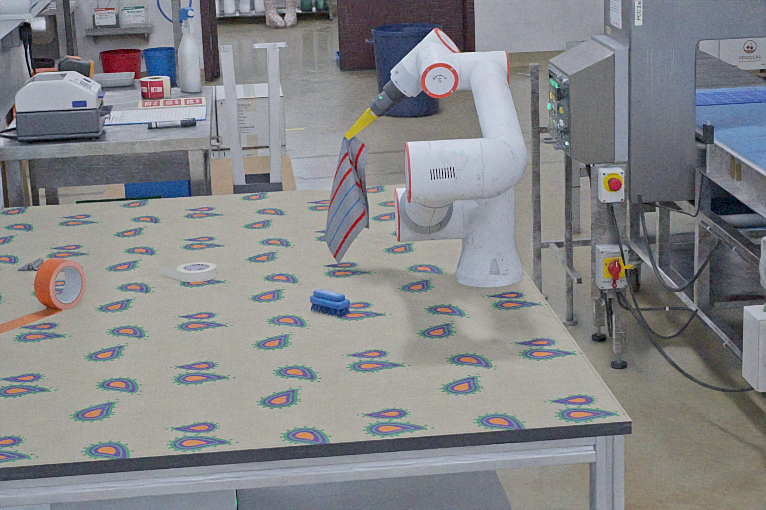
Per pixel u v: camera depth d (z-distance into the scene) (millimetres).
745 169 4592
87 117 4476
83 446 2654
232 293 3494
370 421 2715
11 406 2854
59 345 3185
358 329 3211
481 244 3459
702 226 4984
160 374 2991
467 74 3362
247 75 11617
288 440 2645
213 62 11581
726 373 5094
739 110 5413
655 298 5908
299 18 14932
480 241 3458
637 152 4986
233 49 13013
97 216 4246
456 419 2708
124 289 3558
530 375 2908
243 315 3333
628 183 5020
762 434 4586
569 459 2689
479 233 3454
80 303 3465
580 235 6835
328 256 3763
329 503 3655
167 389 2909
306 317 3303
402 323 3238
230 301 3436
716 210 5206
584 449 2699
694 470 4355
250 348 3120
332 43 13137
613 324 5158
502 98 3226
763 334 4170
